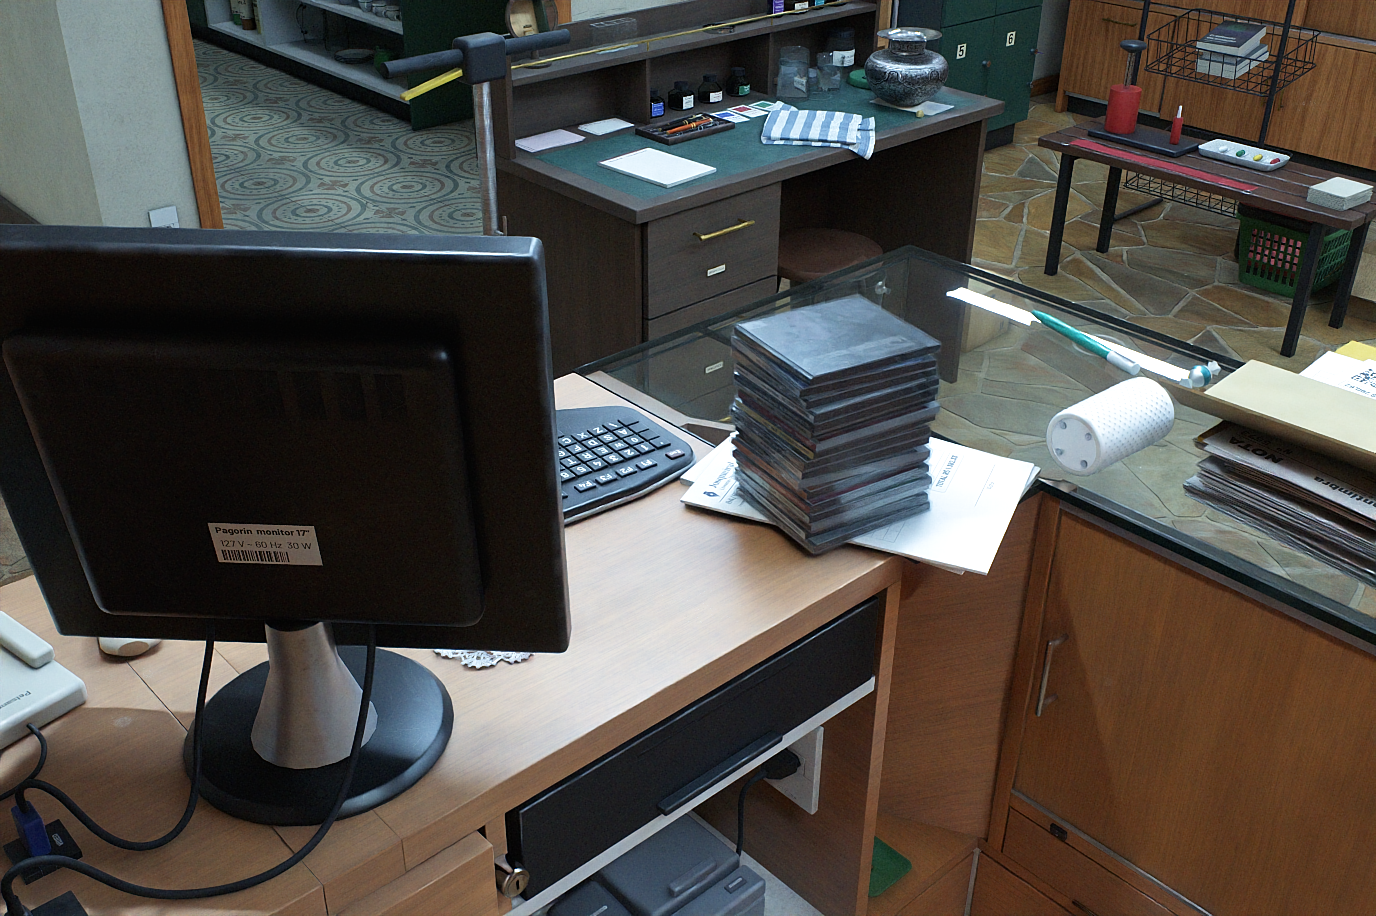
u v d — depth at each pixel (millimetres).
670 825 1462
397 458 850
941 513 1297
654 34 3243
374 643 962
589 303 2942
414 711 1039
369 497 872
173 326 830
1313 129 5291
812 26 3601
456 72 2473
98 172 3571
